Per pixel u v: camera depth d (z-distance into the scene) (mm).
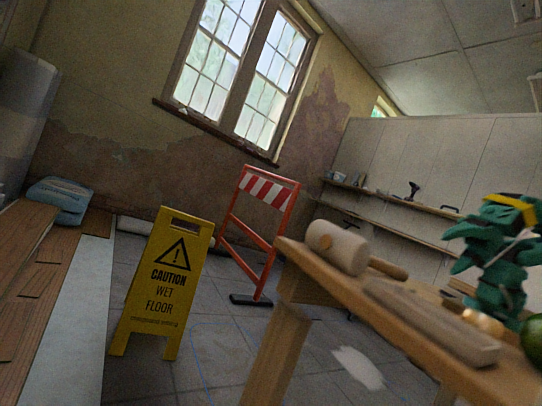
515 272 406
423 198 2738
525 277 409
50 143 2109
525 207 383
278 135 3478
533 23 2268
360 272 369
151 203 2646
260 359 430
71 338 988
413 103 4285
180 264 1156
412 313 247
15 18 1589
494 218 403
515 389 206
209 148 2863
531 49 2504
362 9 2918
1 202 1536
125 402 851
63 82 2074
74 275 1351
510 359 300
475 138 2509
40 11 1874
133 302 1048
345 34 3416
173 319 1115
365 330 2429
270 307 2013
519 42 2489
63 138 2148
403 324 245
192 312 1498
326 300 438
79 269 1418
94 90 2194
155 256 1109
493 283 427
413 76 3636
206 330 1397
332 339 1949
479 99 3499
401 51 3276
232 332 1484
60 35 2006
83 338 1011
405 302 255
